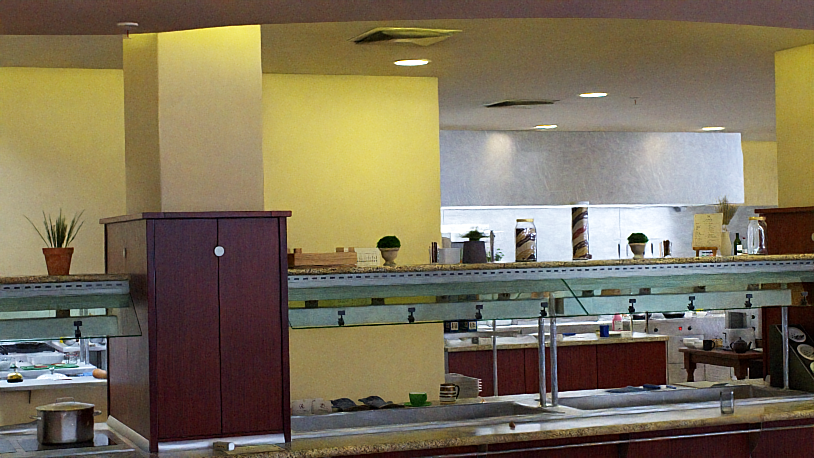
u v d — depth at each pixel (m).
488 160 13.020
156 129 5.814
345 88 8.526
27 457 5.552
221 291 5.782
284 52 7.468
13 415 7.769
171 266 5.708
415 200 8.680
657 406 6.683
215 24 5.231
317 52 7.496
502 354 11.126
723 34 7.158
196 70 5.831
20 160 7.811
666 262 6.833
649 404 7.280
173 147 5.788
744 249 15.136
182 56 5.810
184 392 5.717
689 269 6.896
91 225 7.948
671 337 14.055
